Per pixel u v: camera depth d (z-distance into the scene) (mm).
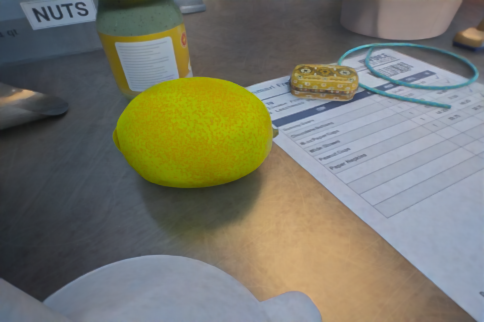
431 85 296
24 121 252
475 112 259
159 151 157
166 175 166
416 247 164
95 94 305
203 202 193
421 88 290
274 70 332
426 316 138
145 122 158
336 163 216
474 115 255
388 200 189
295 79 276
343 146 230
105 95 302
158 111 157
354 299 145
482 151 221
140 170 171
